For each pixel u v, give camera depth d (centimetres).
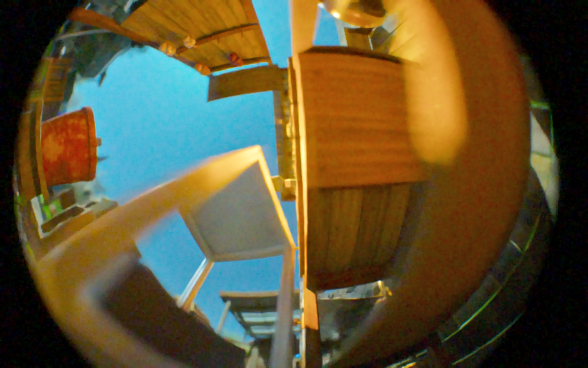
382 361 20.3
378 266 72.2
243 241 68.1
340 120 42.7
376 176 46.6
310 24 23.1
